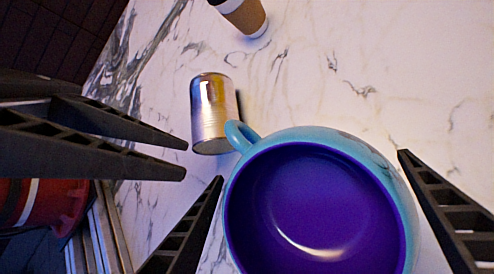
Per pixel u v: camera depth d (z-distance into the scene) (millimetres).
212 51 407
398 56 224
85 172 71
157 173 83
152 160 83
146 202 418
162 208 386
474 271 51
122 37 694
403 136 206
